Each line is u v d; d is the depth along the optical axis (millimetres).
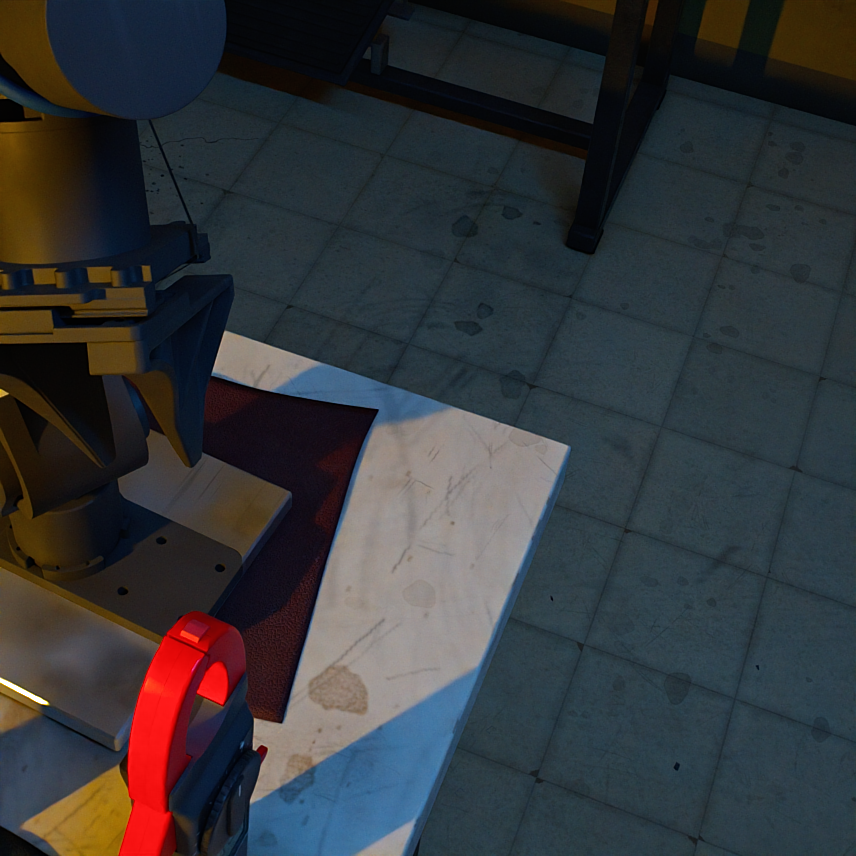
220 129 2455
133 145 502
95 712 764
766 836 1667
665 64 2511
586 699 1770
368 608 841
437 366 2124
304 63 2390
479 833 1645
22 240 491
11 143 480
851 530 1973
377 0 2472
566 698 1769
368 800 762
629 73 2057
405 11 2469
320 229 2305
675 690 1787
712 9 2526
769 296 2272
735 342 2199
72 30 408
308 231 2300
